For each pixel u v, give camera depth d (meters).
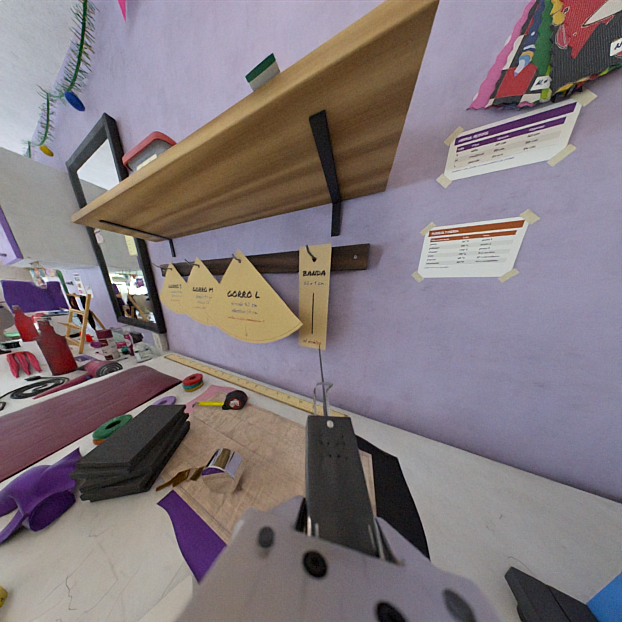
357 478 0.084
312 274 0.366
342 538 0.066
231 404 0.420
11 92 0.752
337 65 0.131
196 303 0.563
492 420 0.312
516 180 0.230
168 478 0.273
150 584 0.176
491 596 0.172
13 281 1.132
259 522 0.052
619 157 0.193
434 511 0.238
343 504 0.075
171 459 0.303
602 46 0.175
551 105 0.204
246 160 0.230
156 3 0.407
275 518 0.062
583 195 0.210
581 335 0.239
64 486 0.252
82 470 0.230
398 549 0.061
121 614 0.160
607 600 0.141
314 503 0.075
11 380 0.657
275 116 0.171
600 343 0.233
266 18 0.313
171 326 0.790
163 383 0.524
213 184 0.285
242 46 0.344
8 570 0.184
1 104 0.803
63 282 1.334
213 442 0.338
